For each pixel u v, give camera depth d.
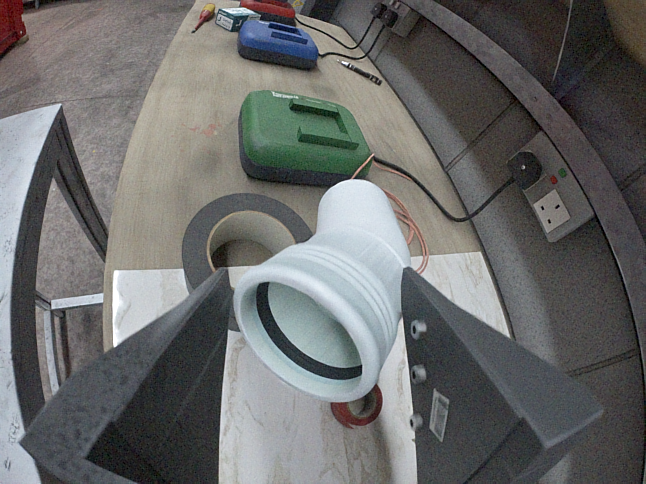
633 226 0.174
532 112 0.293
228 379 0.201
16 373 0.102
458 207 0.474
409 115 0.588
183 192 0.265
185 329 0.062
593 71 0.197
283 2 0.570
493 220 0.421
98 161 1.093
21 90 0.949
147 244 0.224
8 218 0.141
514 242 0.383
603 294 0.234
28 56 1.062
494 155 0.406
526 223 0.361
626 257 0.184
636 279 0.169
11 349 0.106
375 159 0.418
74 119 1.110
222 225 0.220
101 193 1.039
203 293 0.077
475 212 0.396
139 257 0.216
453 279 0.370
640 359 0.158
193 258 0.190
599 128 0.219
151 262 0.219
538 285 0.340
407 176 0.444
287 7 0.586
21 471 0.059
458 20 0.369
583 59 0.196
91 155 1.085
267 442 0.186
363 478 0.195
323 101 0.354
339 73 0.555
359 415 0.219
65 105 1.110
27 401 0.105
